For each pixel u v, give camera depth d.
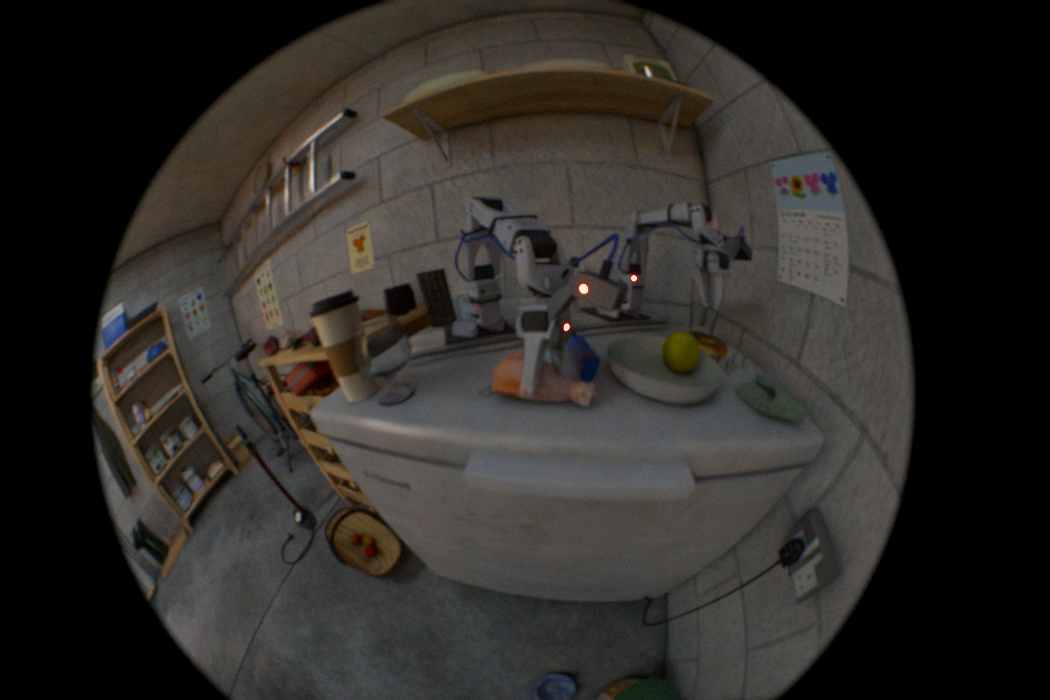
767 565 0.186
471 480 0.238
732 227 0.337
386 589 0.698
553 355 0.299
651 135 0.330
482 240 0.330
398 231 0.696
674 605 0.472
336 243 0.752
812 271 0.123
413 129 0.397
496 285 0.382
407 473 0.336
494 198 0.287
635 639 0.443
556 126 0.402
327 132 0.382
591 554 0.363
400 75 0.259
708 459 0.196
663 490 0.188
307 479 1.224
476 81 0.215
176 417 0.629
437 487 0.335
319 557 0.770
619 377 0.298
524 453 0.246
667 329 0.534
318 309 0.251
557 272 0.238
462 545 0.455
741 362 0.346
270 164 0.455
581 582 0.472
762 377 0.259
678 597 0.474
